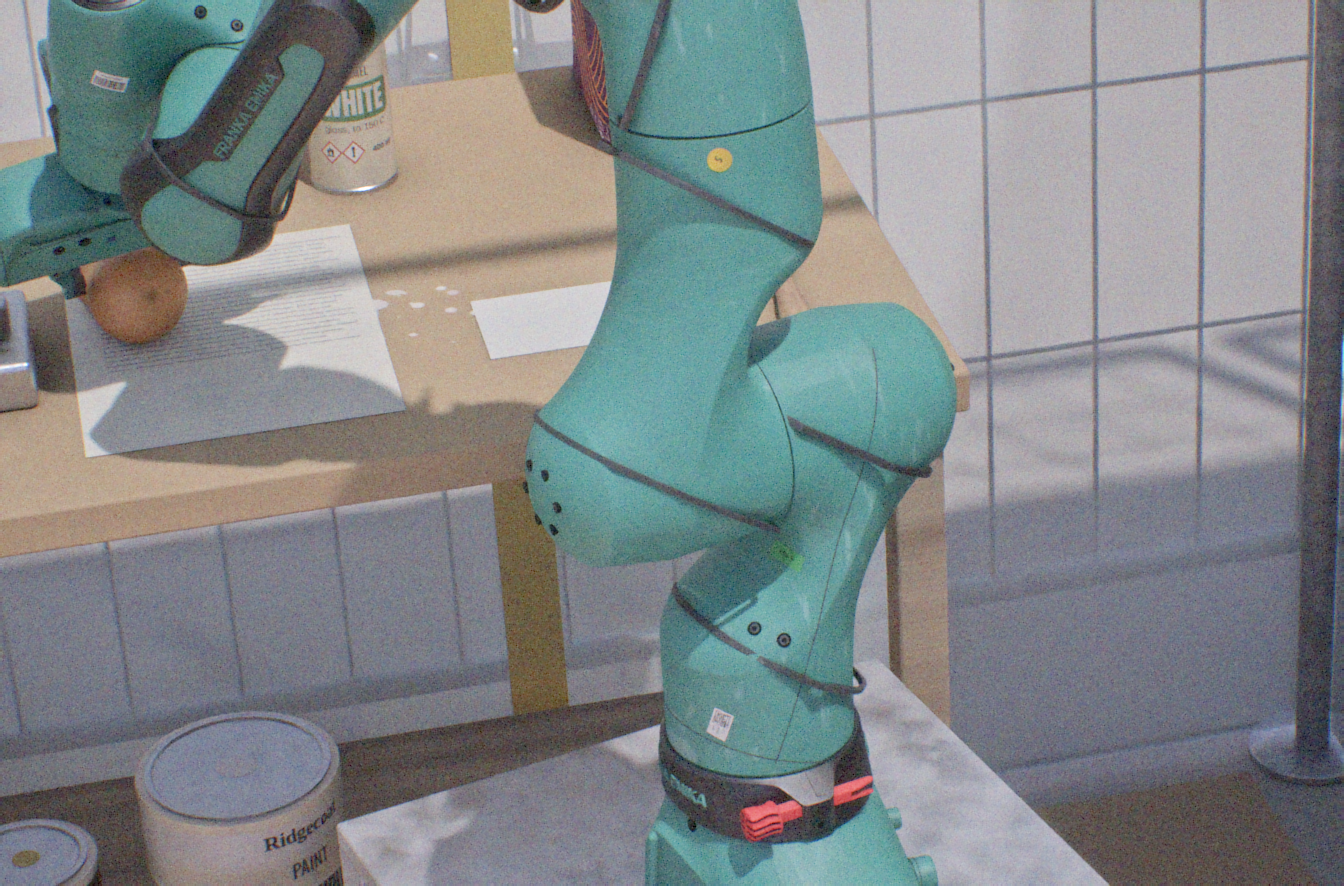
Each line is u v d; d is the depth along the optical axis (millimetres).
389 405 2375
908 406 2005
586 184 2664
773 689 2038
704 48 1876
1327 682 3336
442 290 2523
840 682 2066
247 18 2226
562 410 1958
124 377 2432
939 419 2023
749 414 1959
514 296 2506
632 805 2294
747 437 1958
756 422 1961
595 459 1936
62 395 2416
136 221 2202
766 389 1972
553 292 2508
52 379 2438
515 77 2849
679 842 2104
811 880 2061
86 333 2494
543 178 2678
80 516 2286
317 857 2752
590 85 2729
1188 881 3212
